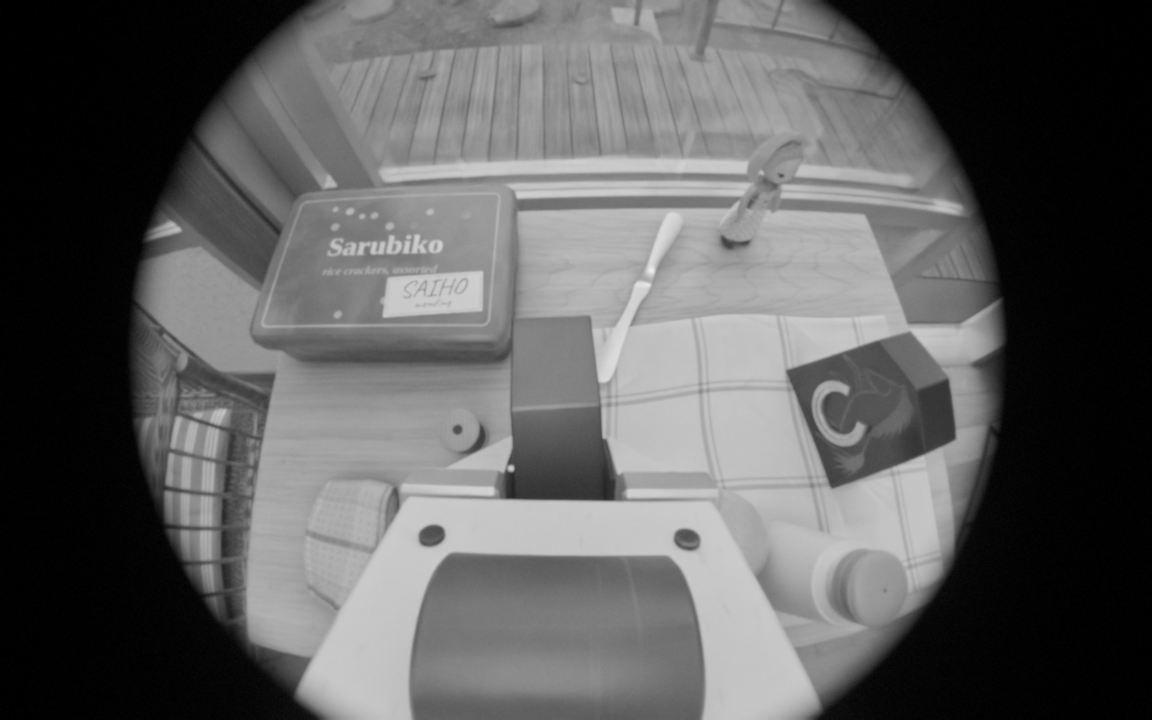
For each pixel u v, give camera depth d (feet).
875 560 0.522
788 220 1.194
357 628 0.194
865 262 1.142
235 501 1.893
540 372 0.425
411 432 0.950
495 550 0.262
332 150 1.117
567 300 1.084
